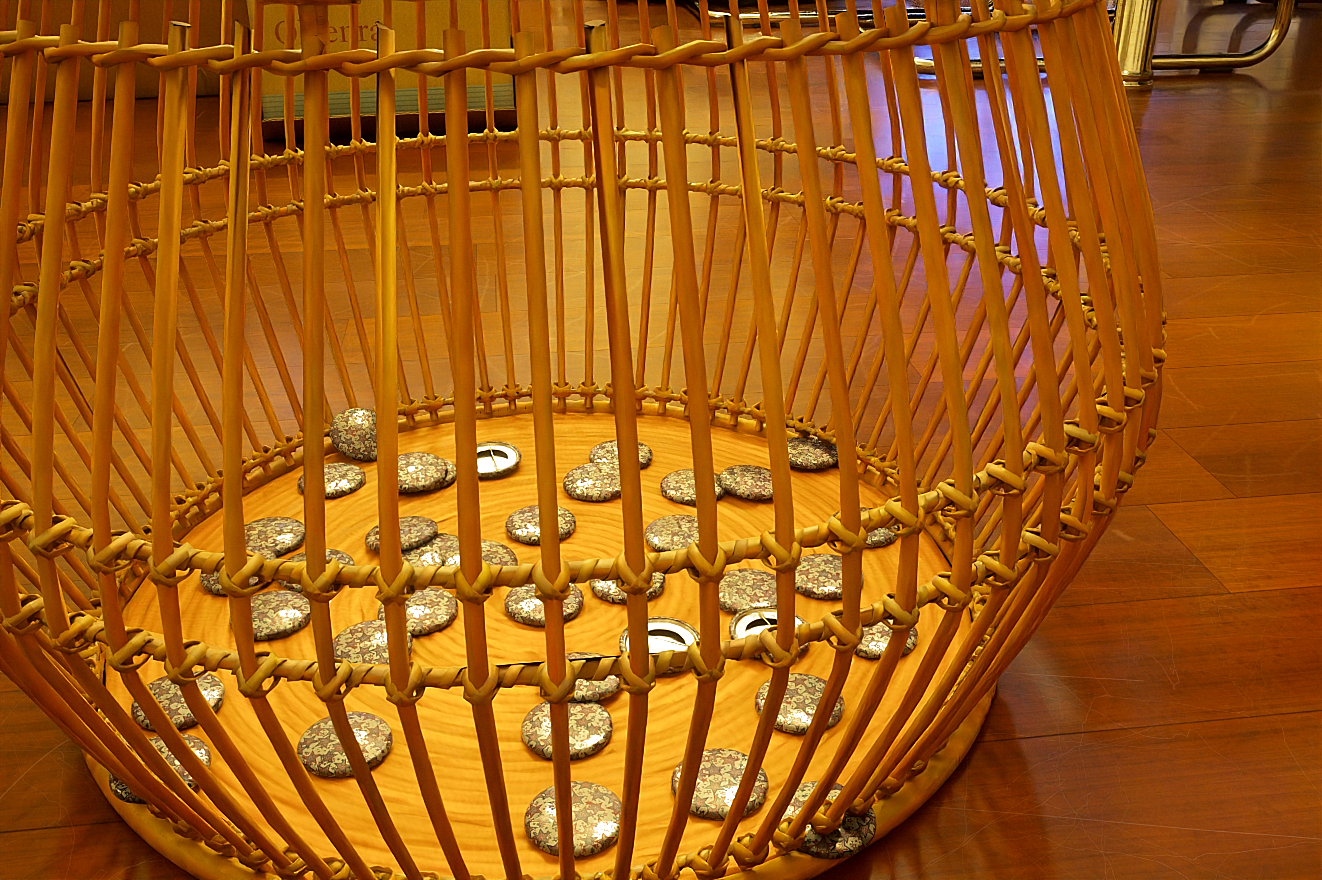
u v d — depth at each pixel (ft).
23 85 1.036
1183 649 1.881
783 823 1.453
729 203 4.101
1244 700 1.771
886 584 2.003
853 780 1.392
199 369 2.871
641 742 1.116
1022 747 1.684
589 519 2.192
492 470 2.336
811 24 7.734
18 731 1.725
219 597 1.982
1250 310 3.180
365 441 2.399
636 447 0.998
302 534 2.127
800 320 3.133
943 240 2.206
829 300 1.037
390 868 1.387
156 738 1.635
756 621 1.897
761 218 1.004
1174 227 3.832
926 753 1.533
